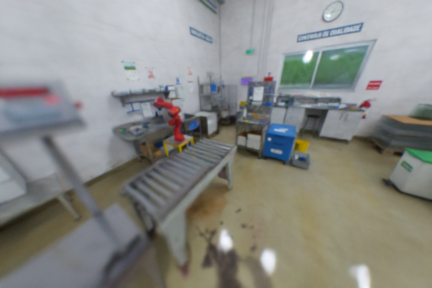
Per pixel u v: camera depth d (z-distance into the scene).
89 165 2.055
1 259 1.223
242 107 4.839
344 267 1.091
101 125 2.084
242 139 2.767
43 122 0.626
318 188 1.892
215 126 3.932
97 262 0.661
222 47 4.471
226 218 1.520
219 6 4.035
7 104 0.548
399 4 2.371
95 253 0.697
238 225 1.441
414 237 1.277
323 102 3.489
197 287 1.012
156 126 2.481
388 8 2.447
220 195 1.834
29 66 1.426
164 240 1.326
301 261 1.137
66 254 0.698
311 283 1.012
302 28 3.196
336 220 1.456
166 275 1.082
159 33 2.590
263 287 1.001
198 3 3.292
